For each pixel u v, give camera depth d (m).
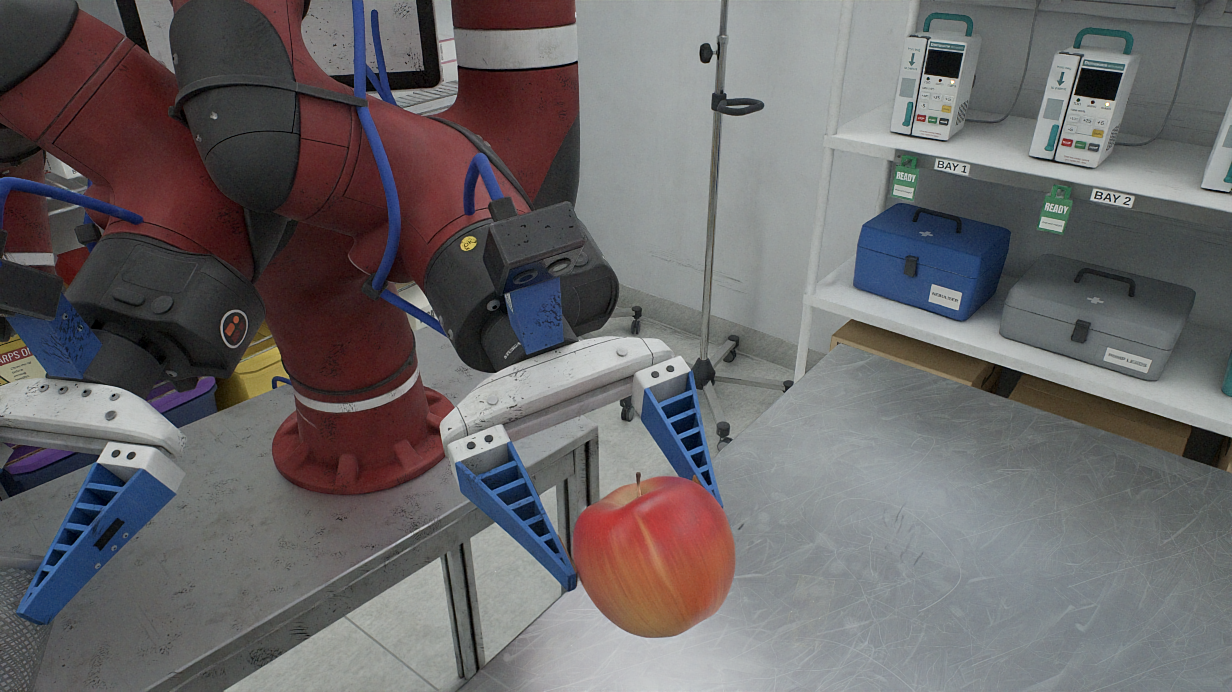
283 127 0.435
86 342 0.451
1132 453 0.814
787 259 2.580
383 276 0.492
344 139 0.457
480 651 1.511
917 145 1.788
